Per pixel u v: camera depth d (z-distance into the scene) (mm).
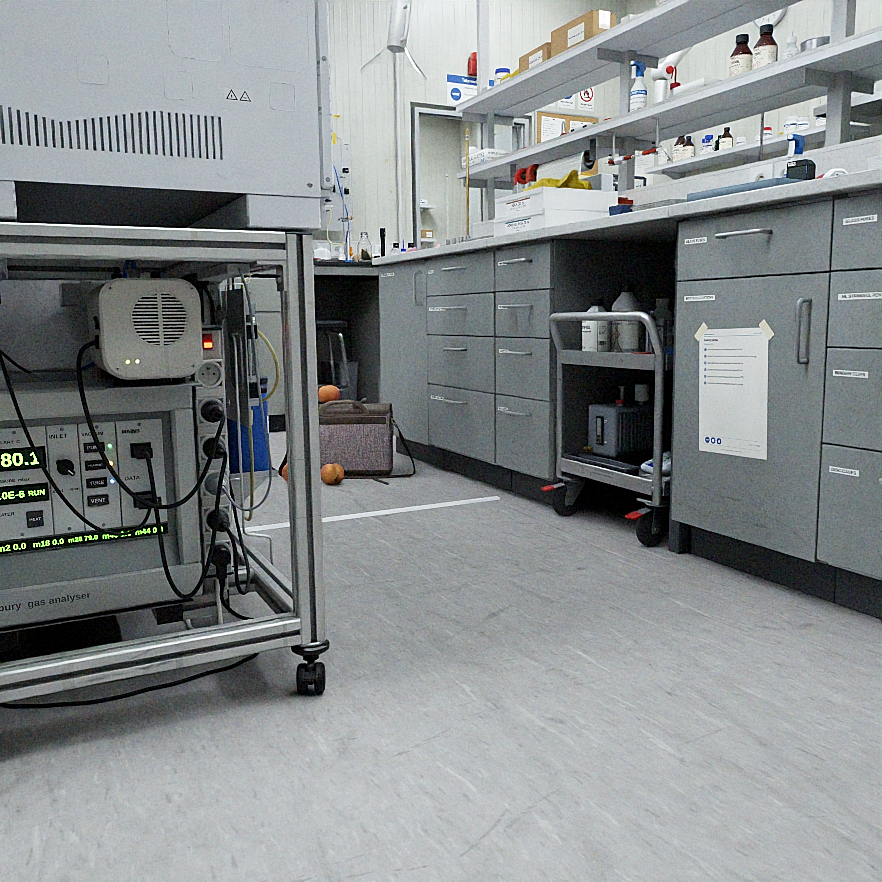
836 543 1723
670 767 1170
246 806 1089
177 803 1098
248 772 1171
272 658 1563
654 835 1018
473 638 1647
